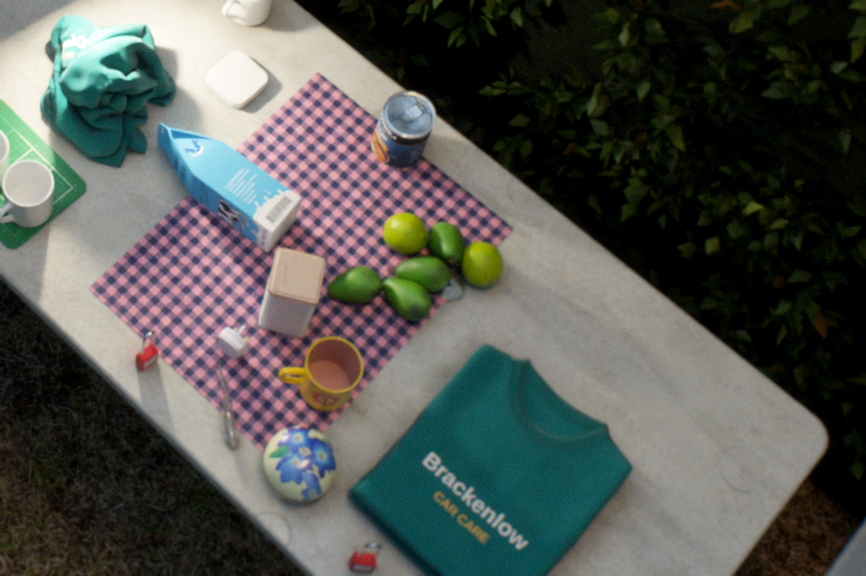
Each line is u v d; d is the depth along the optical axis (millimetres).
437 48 3040
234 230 2529
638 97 2526
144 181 2575
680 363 2419
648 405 2384
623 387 2399
